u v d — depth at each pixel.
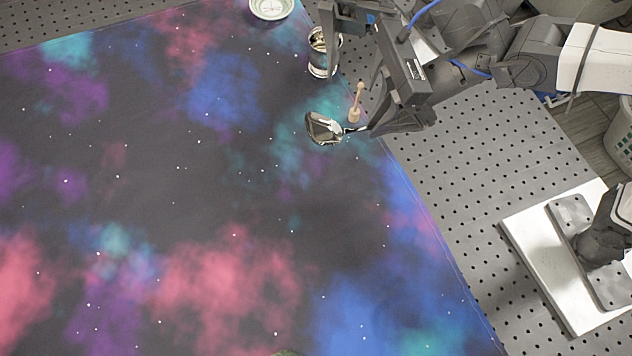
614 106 2.030
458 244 0.864
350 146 0.941
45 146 0.910
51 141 0.915
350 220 0.873
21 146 0.908
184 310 0.791
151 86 0.981
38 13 1.051
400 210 0.886
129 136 0.928
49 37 1.024
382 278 0.829
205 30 1.051
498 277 0.840
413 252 0.852
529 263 0.840
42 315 0.777
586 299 0.813
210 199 0.879
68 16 1.052
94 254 0.824
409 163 0.931
